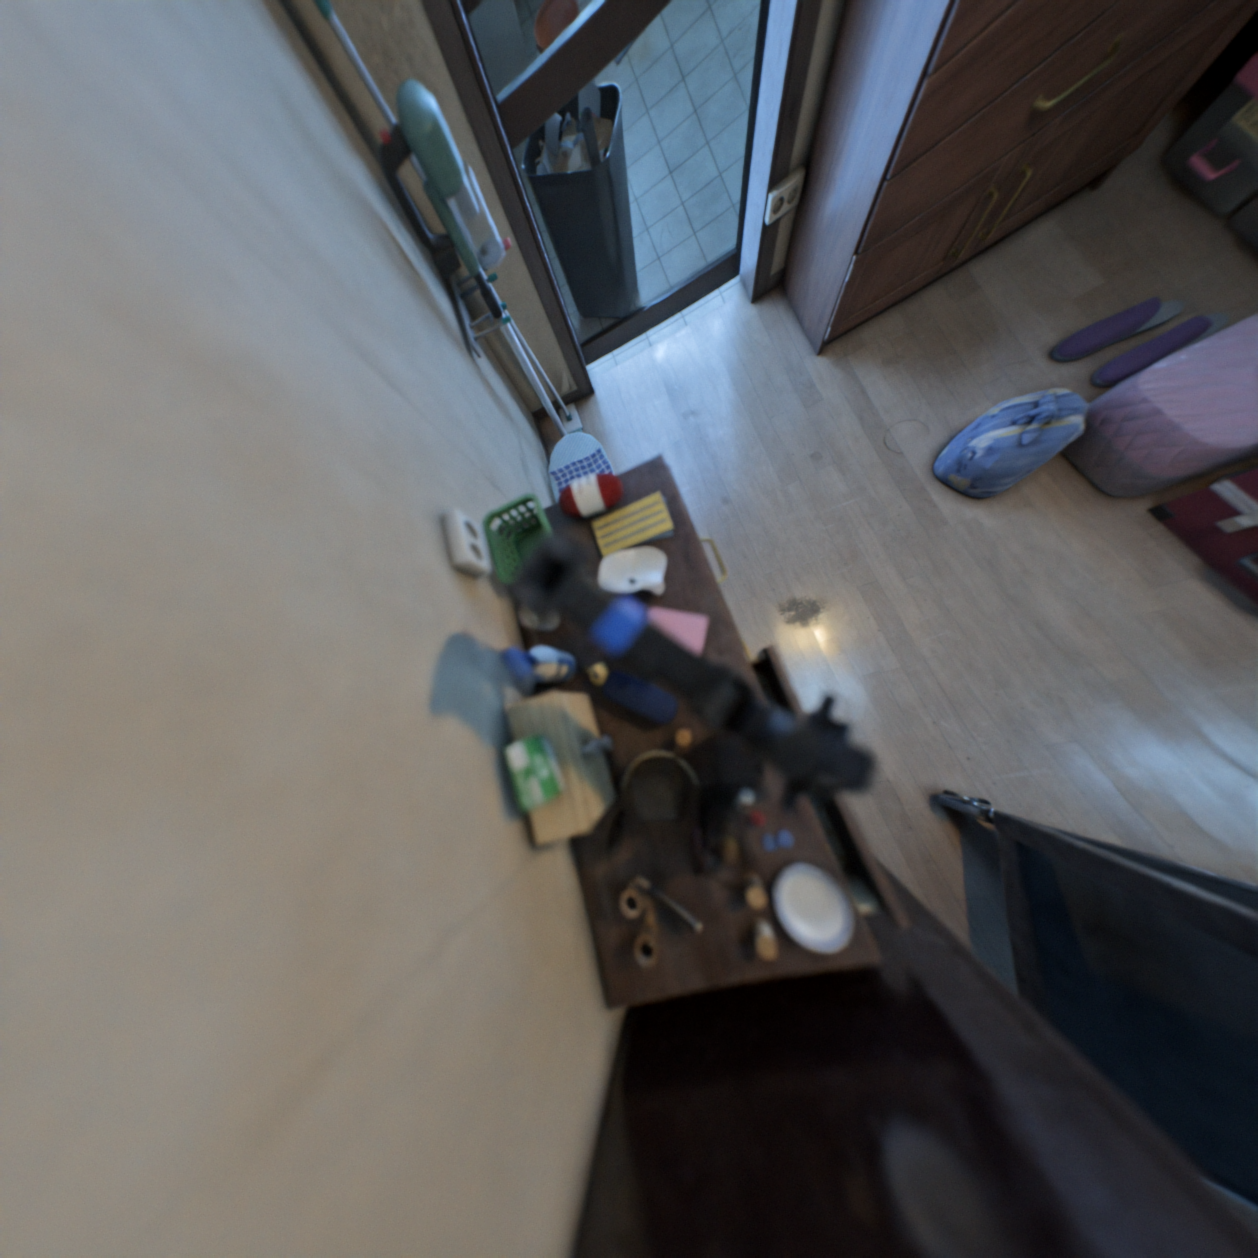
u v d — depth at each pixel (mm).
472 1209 371
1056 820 1172
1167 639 1200
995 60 1063
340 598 421
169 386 364
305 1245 278
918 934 657
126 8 543
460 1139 371
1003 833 1054
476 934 438
